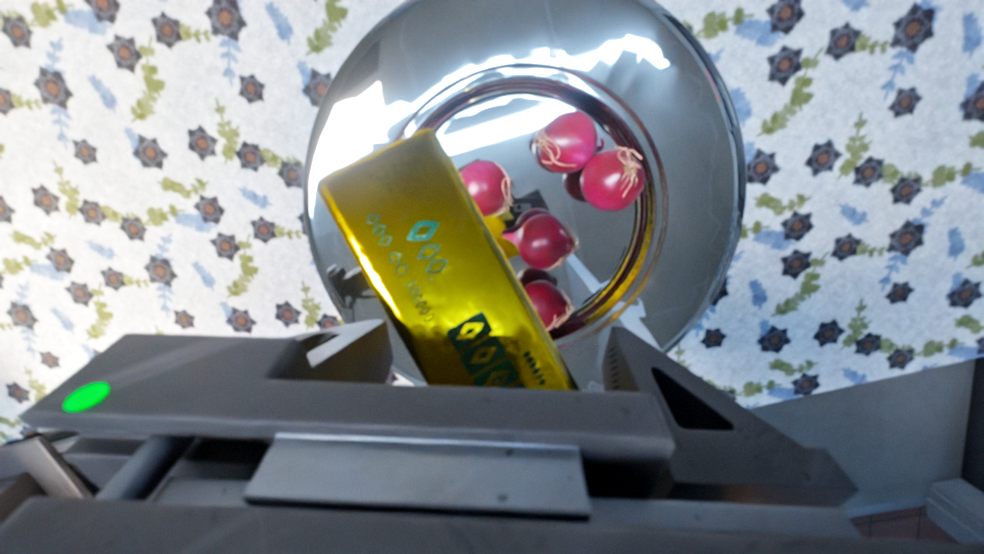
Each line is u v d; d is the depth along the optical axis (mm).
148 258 256
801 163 224
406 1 185
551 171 229
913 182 225
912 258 239
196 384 52
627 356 92
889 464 1201
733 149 200
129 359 56
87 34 215
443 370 87
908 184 225
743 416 76
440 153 90
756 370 267
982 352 257
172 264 257
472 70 194
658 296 229
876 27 202
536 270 249
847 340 258
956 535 1172
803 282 246
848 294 248
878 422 1154
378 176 87
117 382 52
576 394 50
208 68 219
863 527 1284
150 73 220
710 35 205
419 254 88
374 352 96
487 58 192
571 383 92
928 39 202
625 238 240
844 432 1169
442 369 87
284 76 219
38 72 222
